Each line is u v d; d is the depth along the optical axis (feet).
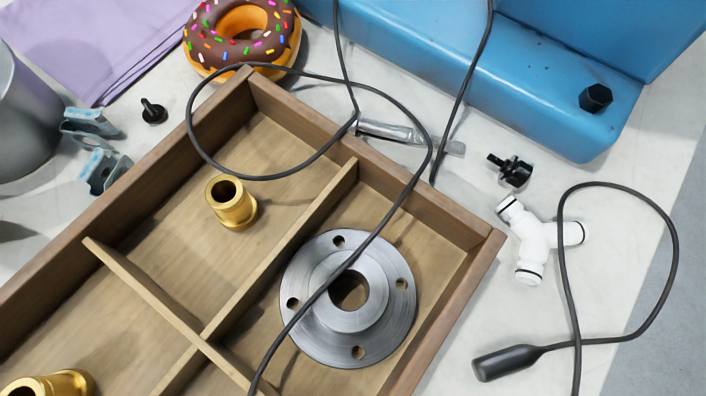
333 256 0.771
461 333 0.827
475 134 1.020
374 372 0.780
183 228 0.890
